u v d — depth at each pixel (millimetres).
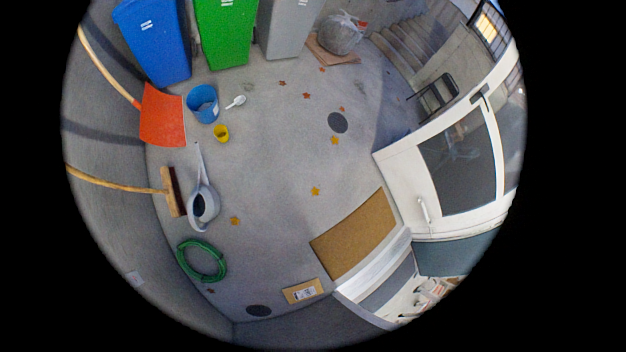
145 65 625
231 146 889
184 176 703
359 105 1365
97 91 207
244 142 925
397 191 906
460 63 1009
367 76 1675
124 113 480
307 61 1485
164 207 552
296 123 1091
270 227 705
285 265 585
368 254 679
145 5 302
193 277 322
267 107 1096
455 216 373
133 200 345
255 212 731
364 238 751
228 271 473
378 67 1912
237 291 391
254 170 856
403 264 601
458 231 300
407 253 676
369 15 1883
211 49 900
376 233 781
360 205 887
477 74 757
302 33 1163
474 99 303
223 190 744
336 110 1252
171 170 651
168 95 846
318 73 1431
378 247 719
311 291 463
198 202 655
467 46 777
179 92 955
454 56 1072
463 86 1066
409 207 795
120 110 437
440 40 1800
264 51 1279
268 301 385
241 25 846
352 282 531
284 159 939
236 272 485
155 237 351
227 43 930
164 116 748
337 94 1353
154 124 639
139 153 578
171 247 422
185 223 559
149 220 394
